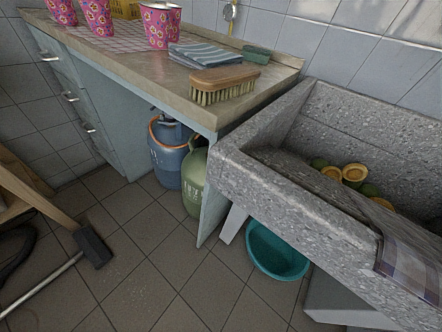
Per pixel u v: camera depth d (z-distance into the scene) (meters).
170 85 0.324
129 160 1.038
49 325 0.659
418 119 0.468
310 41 0.549
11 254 0.797
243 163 0.229
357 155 0.607
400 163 0.542
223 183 0.272
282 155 0.394
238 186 0.251
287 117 0.481
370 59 0.487
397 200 0.605
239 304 0.786
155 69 0.370
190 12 0.752
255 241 0.997
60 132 0.917
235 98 0.324
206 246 0.943
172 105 0.326
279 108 0.366
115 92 0.753
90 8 0.427
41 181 0.929
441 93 0.440
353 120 0.562
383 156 0.561
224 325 0.729
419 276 0.153
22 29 0.638
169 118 0.836
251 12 0.607
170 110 0.373
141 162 1.132
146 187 1.154
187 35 0.672
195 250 0.921
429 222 0.568
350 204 0.255
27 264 0.779
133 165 1.088
